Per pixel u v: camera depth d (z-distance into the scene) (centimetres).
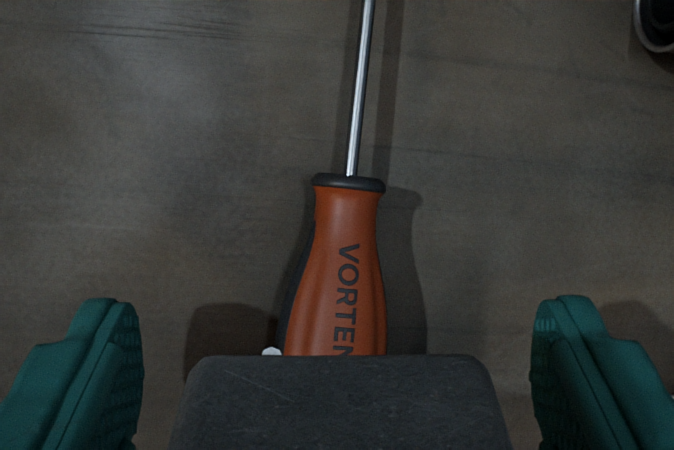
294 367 9.0
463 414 8.1
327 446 7.7
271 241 22.7
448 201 23.8
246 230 22.5
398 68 23.2
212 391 8.6
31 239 21.2
